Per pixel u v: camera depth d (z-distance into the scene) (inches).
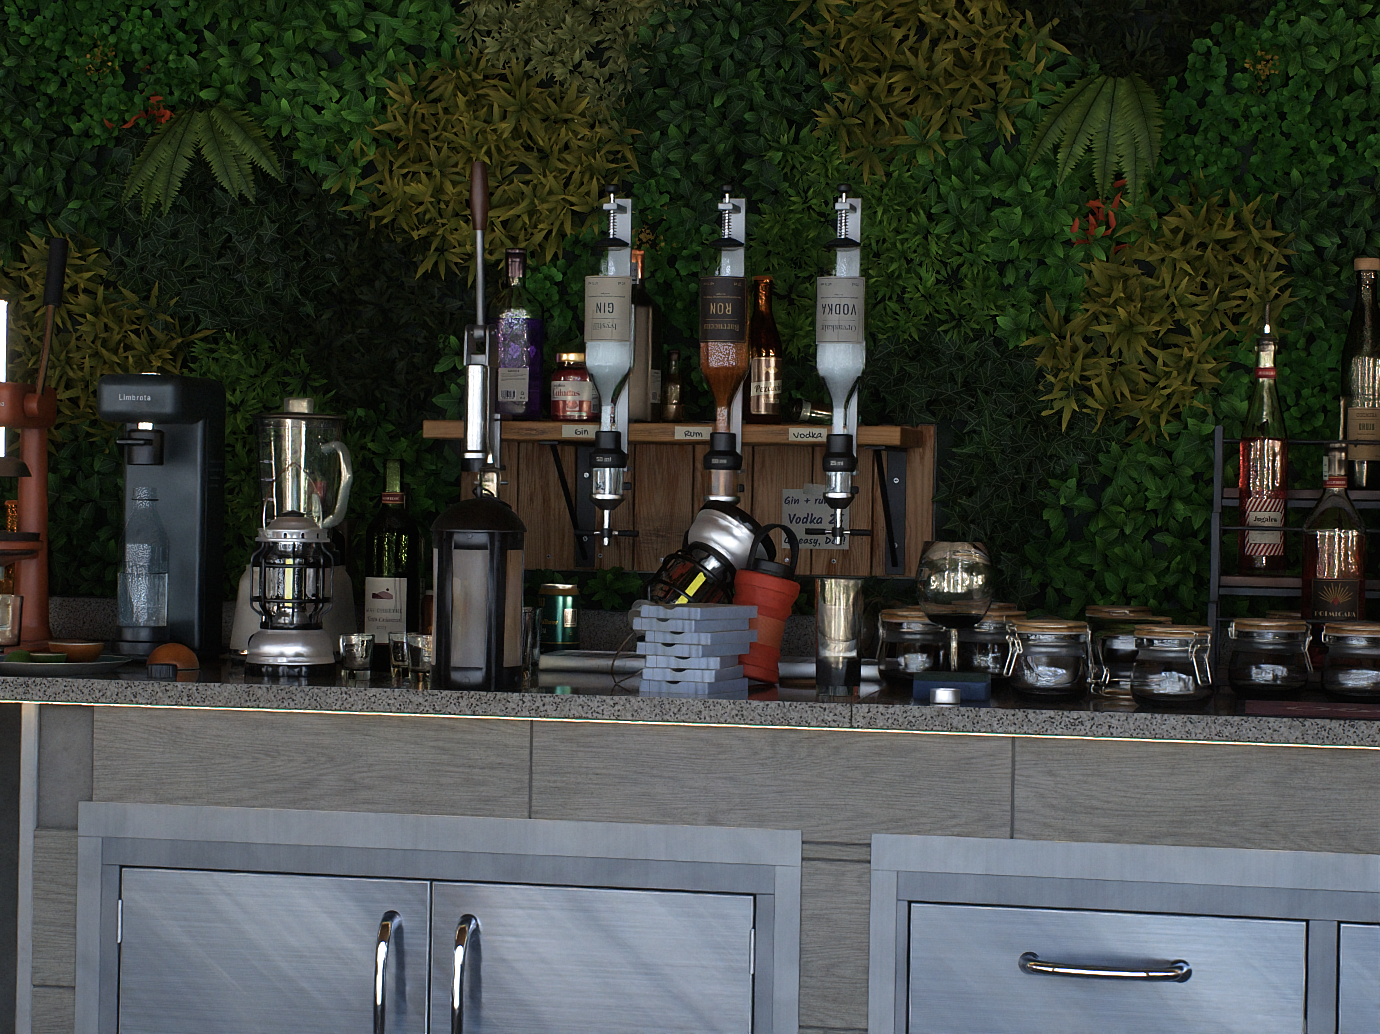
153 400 164.18
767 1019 145.71
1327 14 170.93
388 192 181.79
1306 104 170.99
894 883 144.29
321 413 167.56
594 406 174.00
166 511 168.73
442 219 180.66
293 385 182.92
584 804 147.52
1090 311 172.71
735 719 144.76
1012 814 143.37
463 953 146.94
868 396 176.44
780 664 161.75
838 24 175.38
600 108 178.78
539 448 181.31
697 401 179.62
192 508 168.45
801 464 178.10
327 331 182.76
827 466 163.82
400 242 182.68
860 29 174.97
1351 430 165.95
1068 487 173.69
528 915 148.04
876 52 175.93
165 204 181.92
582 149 179.08
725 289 164.21
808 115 177.01
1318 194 171.33
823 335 163.36
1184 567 172.38
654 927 146.77
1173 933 141.73
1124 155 173.49
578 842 147.42
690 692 148.34
